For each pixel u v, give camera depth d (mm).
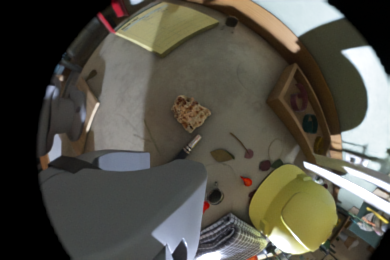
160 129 131
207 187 169
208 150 156
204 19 83
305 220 108
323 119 188
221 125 153
